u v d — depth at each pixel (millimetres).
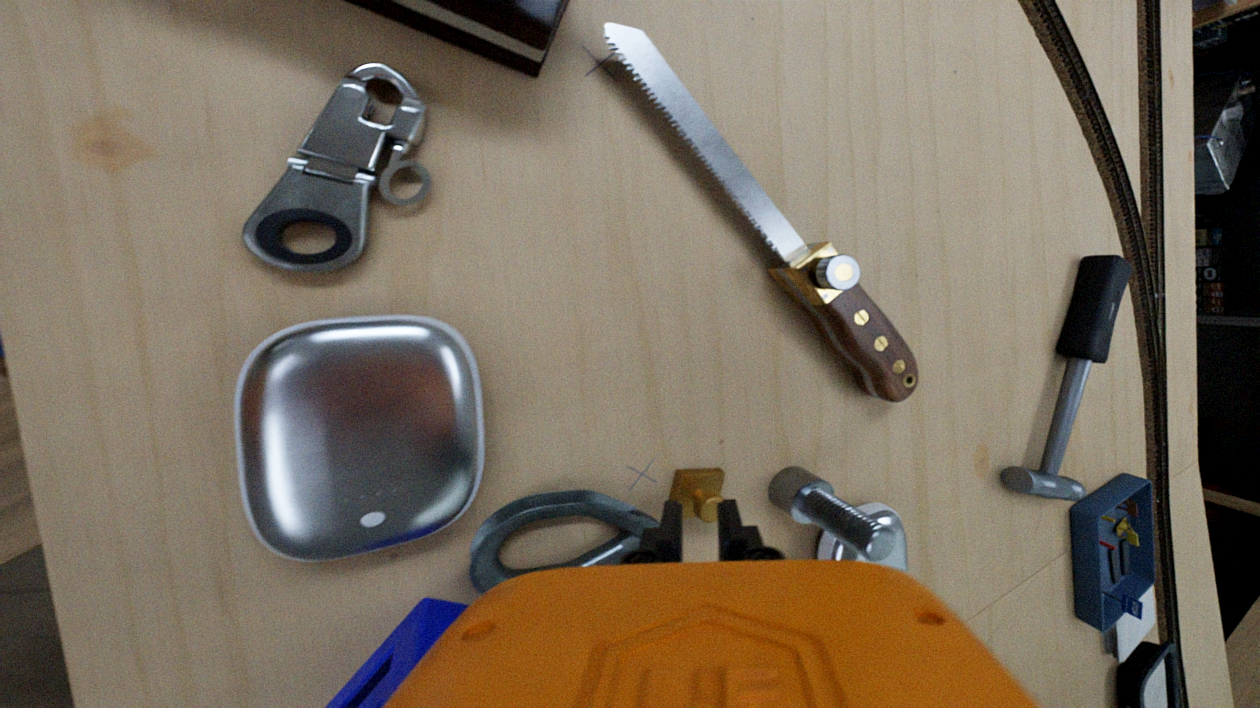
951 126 313
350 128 146
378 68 149
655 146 207
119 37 128
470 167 171
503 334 177
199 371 137
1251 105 1375
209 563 139
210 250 137
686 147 215
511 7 140
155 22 131
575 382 191
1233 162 1301
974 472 334
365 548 140
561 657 70
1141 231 453
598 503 183
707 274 221
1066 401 369
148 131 131
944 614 82
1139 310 463
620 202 199
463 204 170
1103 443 437
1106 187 427
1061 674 405
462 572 172
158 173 132
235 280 140
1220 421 2044
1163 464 500
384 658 152
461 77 169
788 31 243
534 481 184
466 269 171
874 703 61
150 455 132
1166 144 500
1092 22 411
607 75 196
